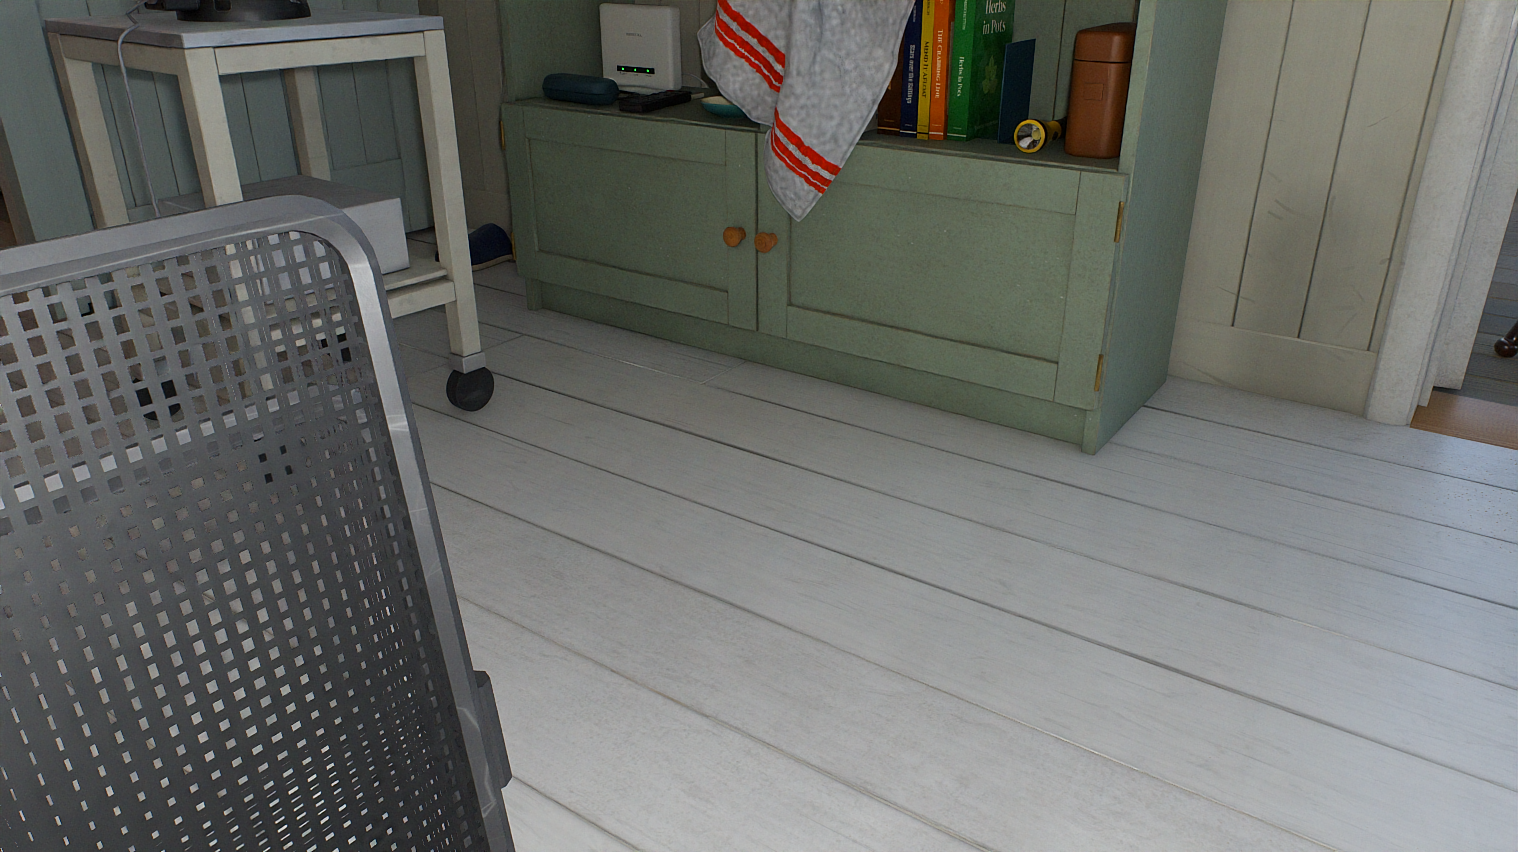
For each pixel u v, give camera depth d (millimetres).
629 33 1934
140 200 2030
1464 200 1423
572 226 1882
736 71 1541
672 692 1009
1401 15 1403
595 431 1541
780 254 1633
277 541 216
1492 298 2104
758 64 1534
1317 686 1017
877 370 1651
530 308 2038
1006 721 972
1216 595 1157
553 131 1821
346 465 227
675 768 917
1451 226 1438
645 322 1903
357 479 241
